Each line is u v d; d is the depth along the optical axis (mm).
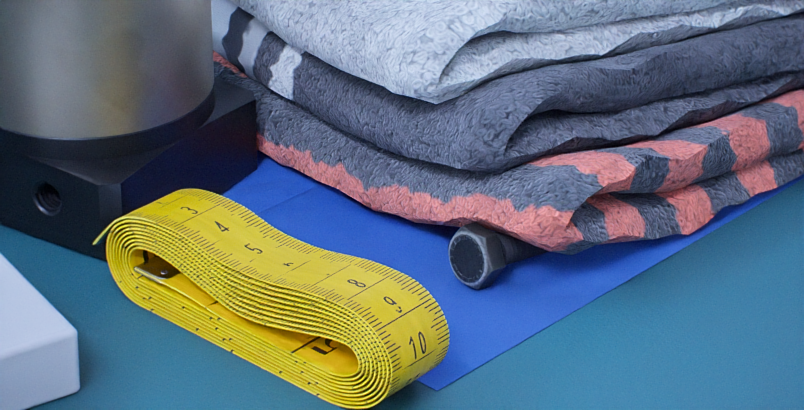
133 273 464
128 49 472
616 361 448
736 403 435
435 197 482
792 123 514
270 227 453
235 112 509
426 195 485
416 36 471
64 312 464
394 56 475
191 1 481
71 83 473
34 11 465
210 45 498
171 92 484
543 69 480
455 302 469
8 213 494
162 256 454
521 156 469
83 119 477
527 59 483
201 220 452
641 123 493
